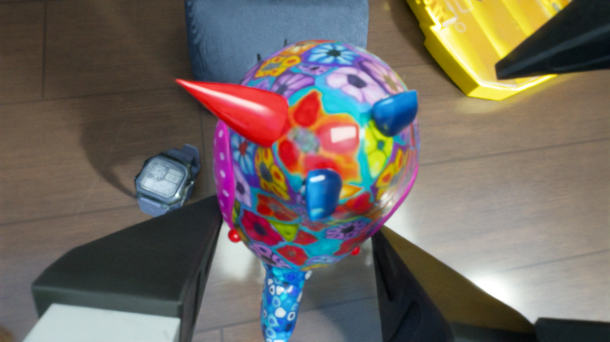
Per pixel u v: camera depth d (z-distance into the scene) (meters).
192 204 0.104
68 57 0.341
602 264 0.343
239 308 0.296
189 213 0.097
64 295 0.058
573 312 0.327
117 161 0.319
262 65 0.080
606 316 0.329
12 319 0.276
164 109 0.337
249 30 0.280
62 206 0.303
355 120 0.057
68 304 0.059
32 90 0.328
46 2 0.355
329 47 0.077
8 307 0.278
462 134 0.366
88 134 0.323
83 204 0.305
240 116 0.057
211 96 0.055
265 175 0.068
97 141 0.322
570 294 0.331
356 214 0.068
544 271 0.335
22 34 0.343
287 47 0.083
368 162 0.057
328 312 0.303
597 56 0.075
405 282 0.091
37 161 0.311
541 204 0.354
